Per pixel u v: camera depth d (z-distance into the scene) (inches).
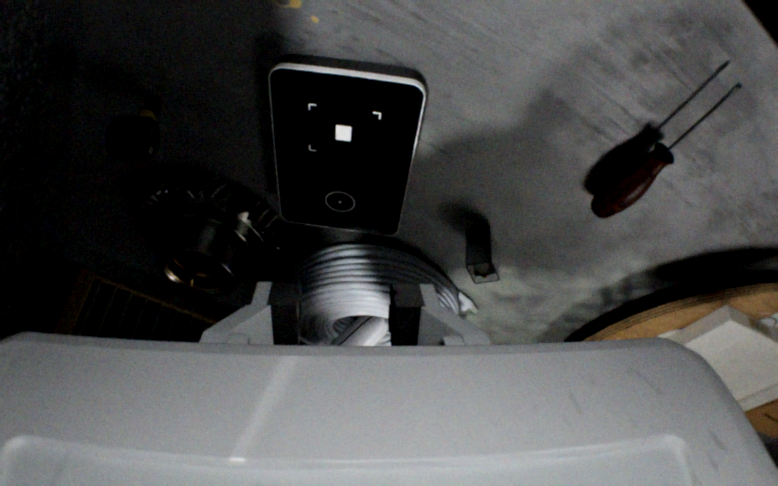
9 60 8.02
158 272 21.05
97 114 13.59
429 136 13.43
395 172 13.57
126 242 19.33
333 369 4.40
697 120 11.65
